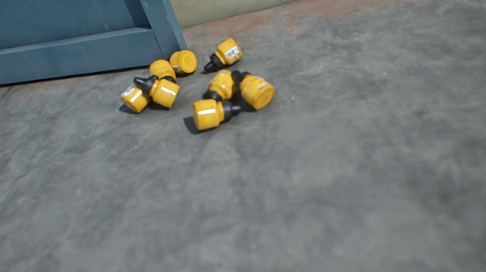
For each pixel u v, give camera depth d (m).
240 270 0.403
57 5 0.789
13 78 0.929
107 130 0.685
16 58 0.879
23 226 0.537
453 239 0.375
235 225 0.451
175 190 0.521
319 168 0.491
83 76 0.900
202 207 0.485
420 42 0.672
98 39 0.804
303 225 0.428
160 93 0.655
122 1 0.760
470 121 0.494
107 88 0.820
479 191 0.410
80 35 0.837
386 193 0.436
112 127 0.689
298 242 0.413
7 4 0.806
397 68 0.626
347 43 0.729
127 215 0.505
